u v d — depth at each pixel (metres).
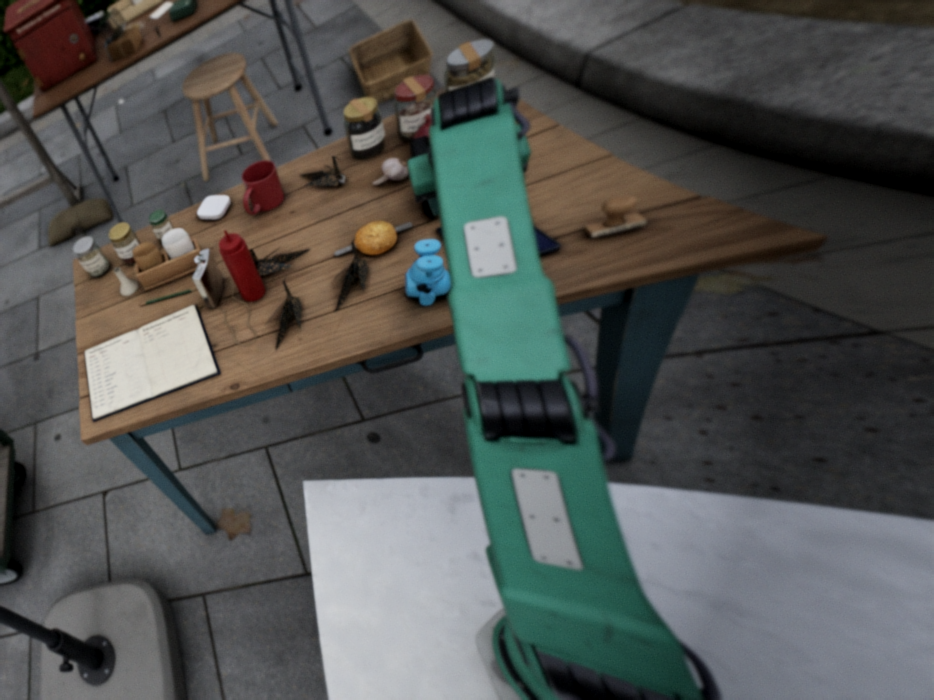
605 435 0.601
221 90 2.501
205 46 3.743
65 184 3.140
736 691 0.868
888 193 1.664
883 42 1.765
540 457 0.601
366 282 1.176
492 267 0.608
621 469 1.461
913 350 1.483
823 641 0.878
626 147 1.950
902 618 0.882
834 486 1.384
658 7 2.089
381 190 1.306
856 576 0.901
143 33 2.410
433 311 1.071
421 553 1.025
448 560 1.004
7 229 3.581
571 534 0.626
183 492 1.597
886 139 1.646
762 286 1.606
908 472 1.383
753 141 1.803
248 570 1.668
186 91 2.610
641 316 1.089
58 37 2.401
